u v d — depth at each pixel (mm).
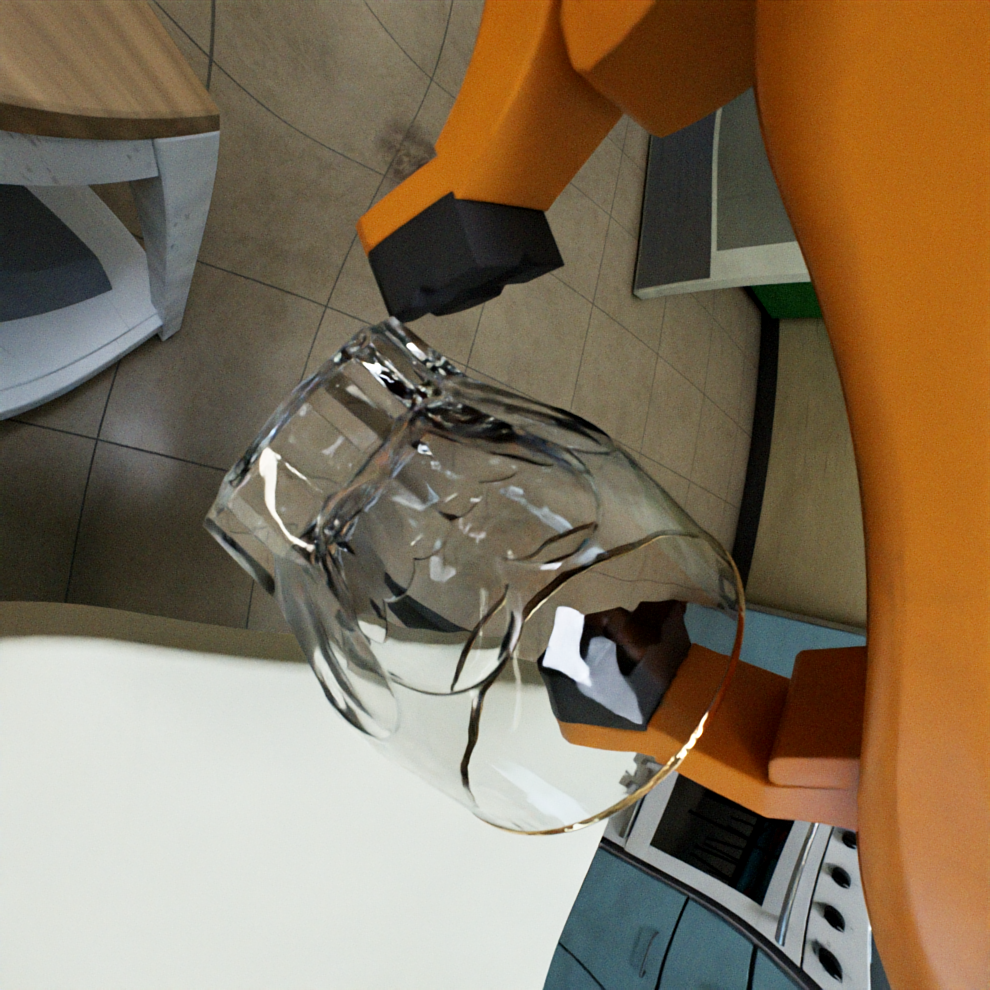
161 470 650
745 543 1958
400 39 763
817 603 1670
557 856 198
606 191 1235
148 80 186
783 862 1027
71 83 174
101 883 83
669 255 1247
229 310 681
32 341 418
